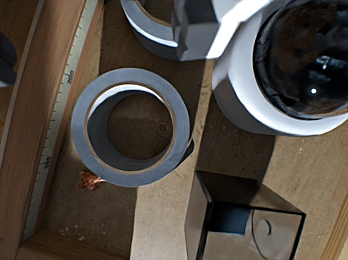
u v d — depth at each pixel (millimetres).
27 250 164
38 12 169
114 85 141
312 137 190
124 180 147
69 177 193
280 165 192
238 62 122
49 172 182
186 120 143
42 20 147
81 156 145
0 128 189
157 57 184
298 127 124
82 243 197
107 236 198
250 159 192
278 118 123
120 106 188
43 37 149
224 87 149
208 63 184
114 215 196
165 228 197
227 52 138
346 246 178
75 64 168
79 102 142
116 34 182
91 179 183
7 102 187
